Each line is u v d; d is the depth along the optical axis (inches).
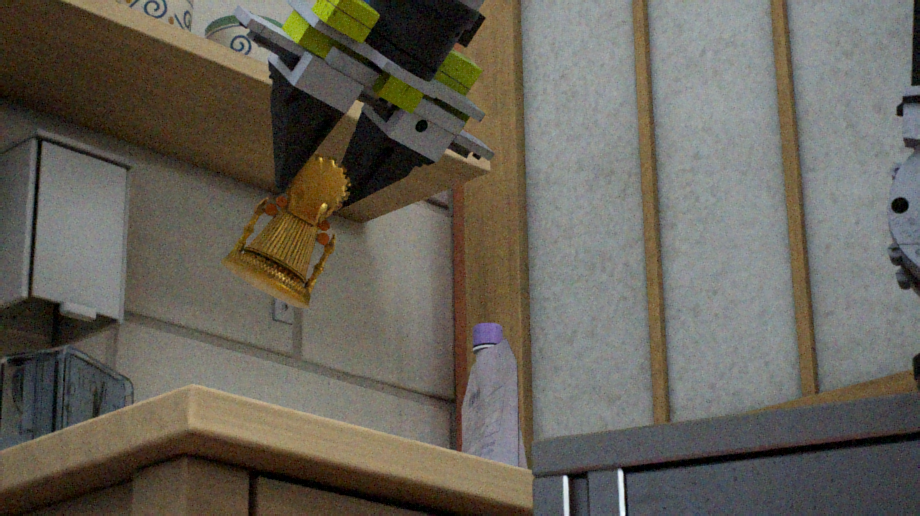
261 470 37.60
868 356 59.39
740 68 65.95
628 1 70.57
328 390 68.56
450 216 76.01
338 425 37.69
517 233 70.96
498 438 56.99
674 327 65.20
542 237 70.72
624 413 65.83
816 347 60.86
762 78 65.14
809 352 60.61
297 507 37.86
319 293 69.49
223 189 67.45
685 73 67.69
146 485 36.88
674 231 66.25
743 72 65.81
